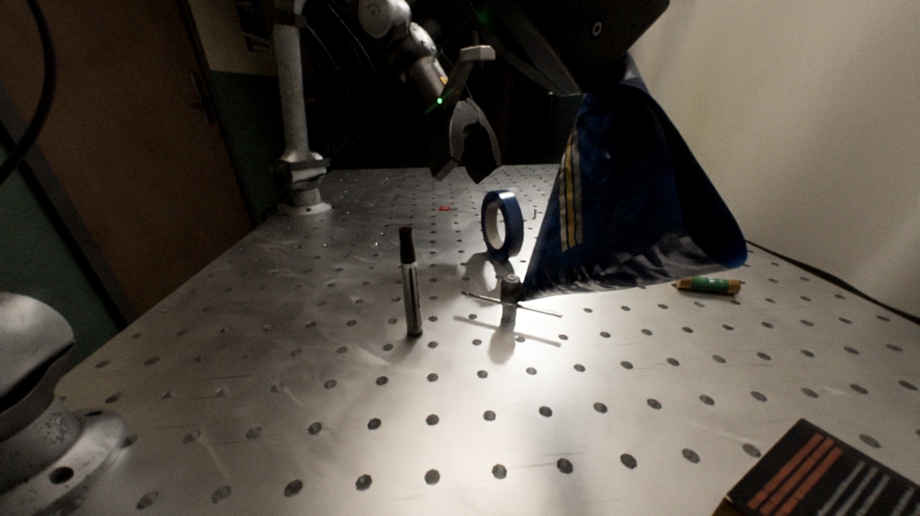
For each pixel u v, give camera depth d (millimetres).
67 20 1009
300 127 715
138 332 412
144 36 1285
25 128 874
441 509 233
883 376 335
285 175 724
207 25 1684
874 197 464
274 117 2367
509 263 564
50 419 242
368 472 256
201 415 304
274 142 2346
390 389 328
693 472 253
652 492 241
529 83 2228
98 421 279
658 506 233
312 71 3222
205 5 1677
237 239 1820
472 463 262
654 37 895
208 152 1620
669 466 258
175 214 1391
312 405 312
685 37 778
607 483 247
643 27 168
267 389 330
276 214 808
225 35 1833
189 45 1529
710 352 368
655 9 165
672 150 160
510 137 2826
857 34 456
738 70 665
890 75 432
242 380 340
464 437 281
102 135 1098
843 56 473
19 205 876
